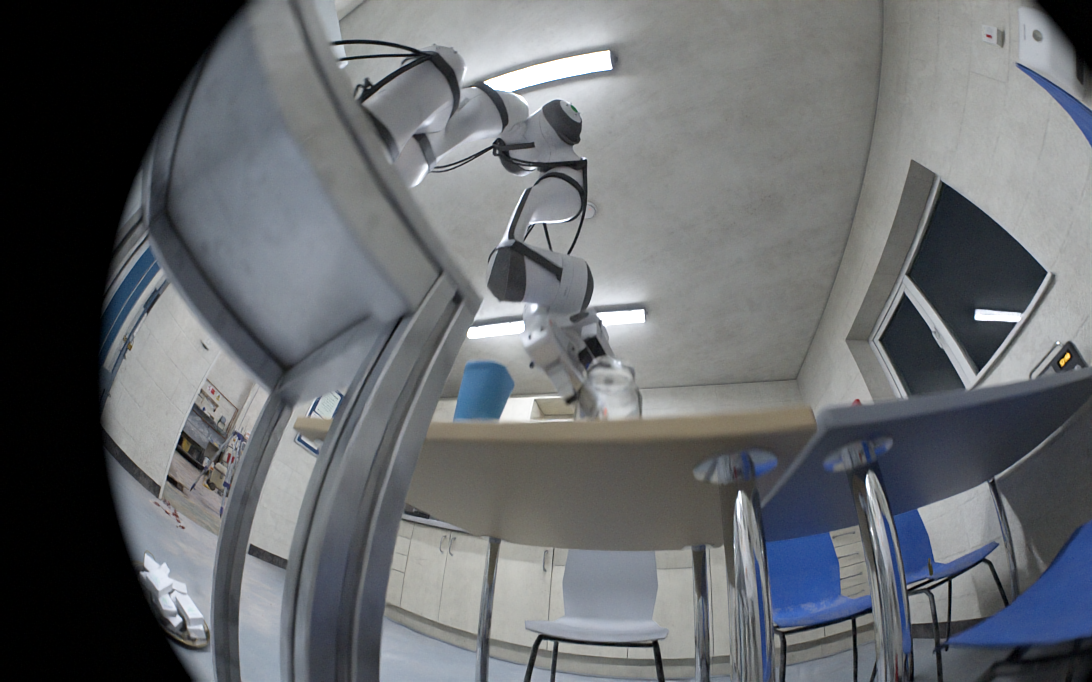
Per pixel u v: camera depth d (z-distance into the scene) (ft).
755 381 10.432
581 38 3.253
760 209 5.814
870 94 3.442
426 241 0.514
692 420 0.902
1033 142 0.936
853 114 3.874
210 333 0.442
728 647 4.478
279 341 0.689
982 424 0.935
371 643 0.234
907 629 0.539
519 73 3.485
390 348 0.443
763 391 10.222
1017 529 1.769
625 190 5.621
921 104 2.530
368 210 0.373
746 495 0.904
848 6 2.121
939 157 2.702
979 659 1.176
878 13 1.997
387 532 0.346
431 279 0.535
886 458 1.098
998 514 1.991
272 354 0.743
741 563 0.784
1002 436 1.124
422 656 3.333
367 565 0.291
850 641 4.133
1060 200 0.906
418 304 0.499
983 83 1.175
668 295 7.707
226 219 0.283
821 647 4.224
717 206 5.839
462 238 6.241
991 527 2.261
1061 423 1.254
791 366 9.792
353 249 0.371
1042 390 0.734
